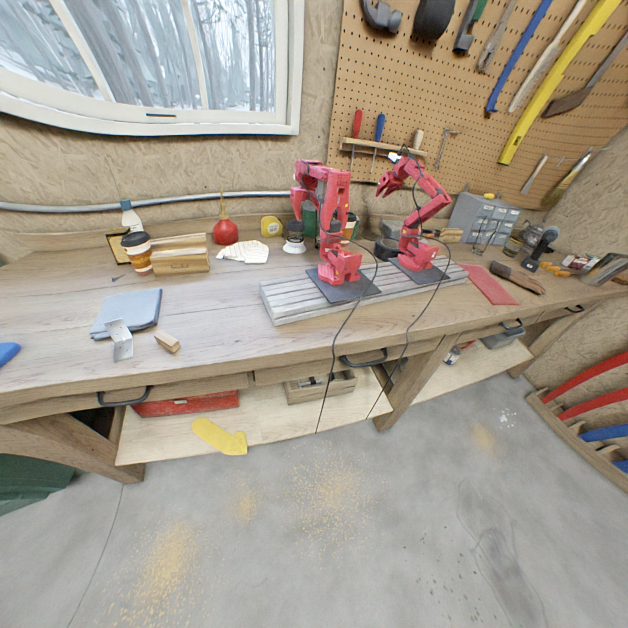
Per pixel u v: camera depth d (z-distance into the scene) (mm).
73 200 663
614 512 1029
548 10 686
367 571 796
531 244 1123
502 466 1131
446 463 1150
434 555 842
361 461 1151
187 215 830
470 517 948
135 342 464
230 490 988
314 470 1103
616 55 827
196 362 449
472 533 903
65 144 581
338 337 536
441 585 782
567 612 798
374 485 1063
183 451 865
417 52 637
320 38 579
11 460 682
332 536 884
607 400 1127
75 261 678
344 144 772
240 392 1101
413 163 592
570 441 1228
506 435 1272
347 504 991
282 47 606
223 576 751
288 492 1014
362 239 948
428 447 1219
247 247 794
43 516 832
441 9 567
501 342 1413
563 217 1272
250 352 482
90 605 703
